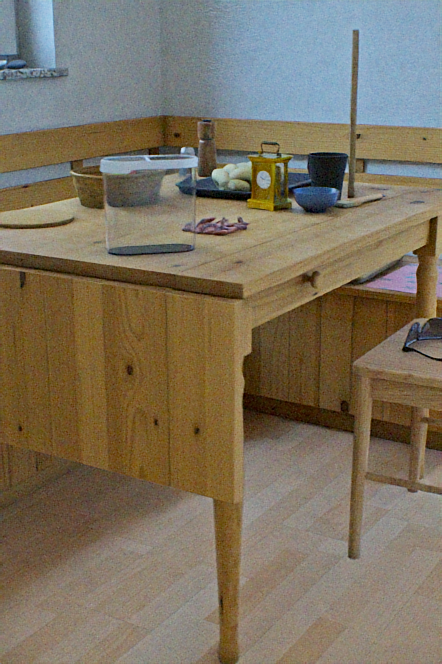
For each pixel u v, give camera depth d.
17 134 2.910
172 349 1.662
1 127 2.902
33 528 2.412
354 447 2.192
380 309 2.789
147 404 1.720
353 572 2.208
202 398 1.655
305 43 3.202
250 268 1.691
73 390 1.803
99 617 2.044
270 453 2.832
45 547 2.323
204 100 3.448
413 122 3.080
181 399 1.678
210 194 2.402
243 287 1.594
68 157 3.113
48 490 2.611
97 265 1.739
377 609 2.067
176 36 3.444
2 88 2.882
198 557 2.275
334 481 2.654
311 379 2.963
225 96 3.401
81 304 1.743
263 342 3.019
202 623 2.022
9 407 1.901
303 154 3.262
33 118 3.008
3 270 1.821
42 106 3.033
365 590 2.137
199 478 1.700
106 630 2.000
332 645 1.947
